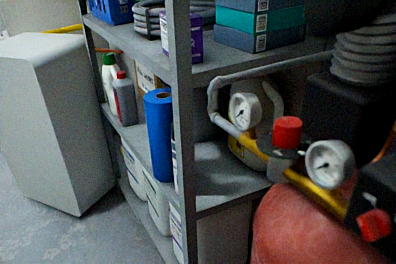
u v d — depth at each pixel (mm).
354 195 364
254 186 1086
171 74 763
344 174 384
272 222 590
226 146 1294
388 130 524
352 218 377
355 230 378
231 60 803
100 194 1984
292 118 489
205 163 1216
